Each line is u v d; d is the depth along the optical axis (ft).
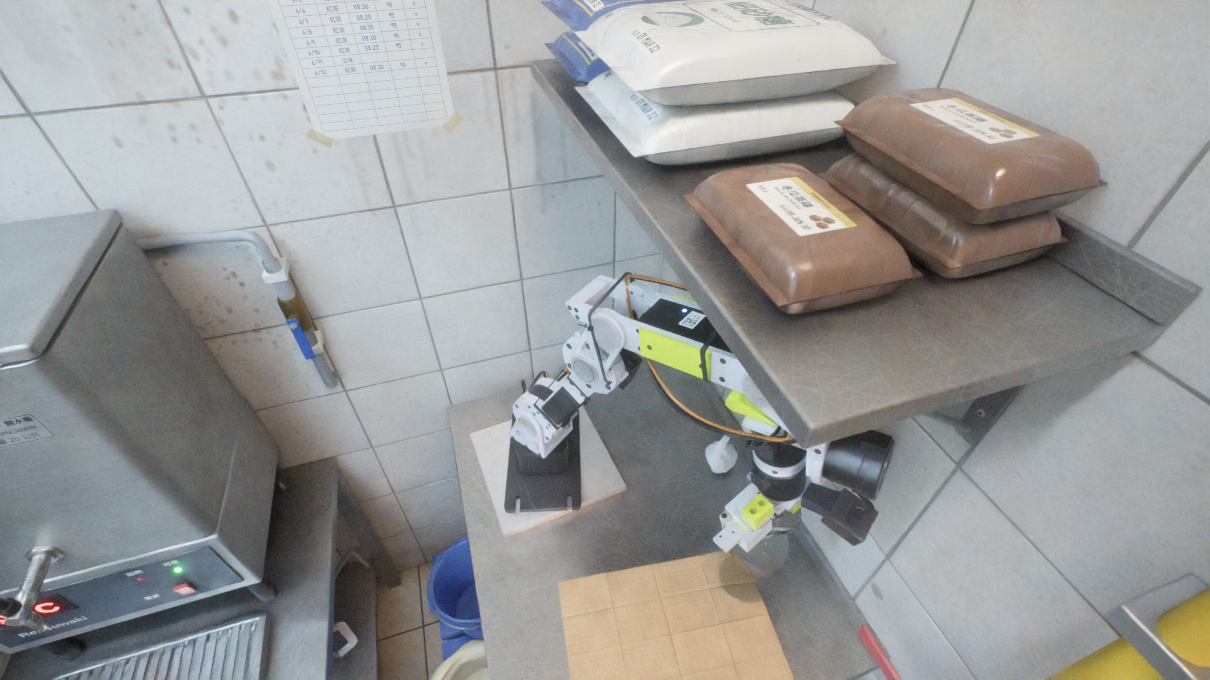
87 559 2.625
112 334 2.332
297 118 2.659
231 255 2.989
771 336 1.160
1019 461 1.612
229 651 3.143
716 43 1.508
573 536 2.912
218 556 2.899
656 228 1.494
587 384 2.285
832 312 1.219
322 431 4.035
